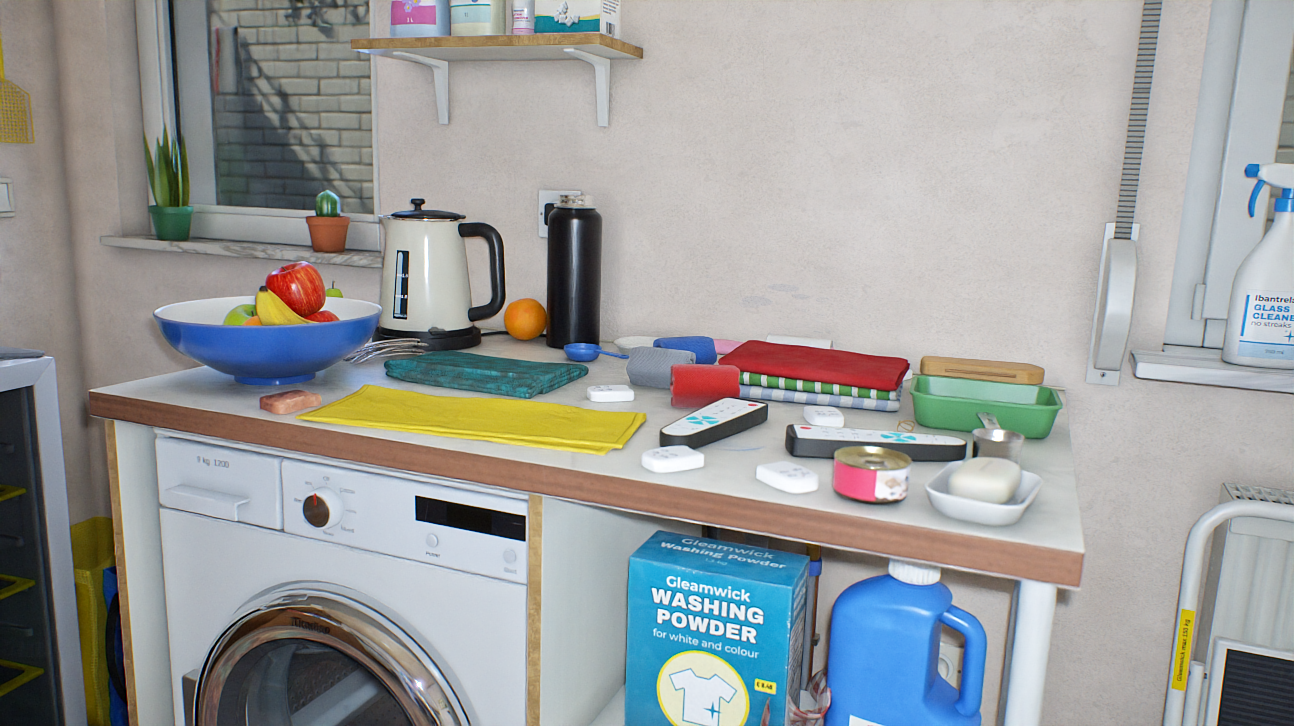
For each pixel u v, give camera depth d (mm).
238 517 1223
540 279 1703
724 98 1521
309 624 1146
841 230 1486
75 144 2083
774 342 1470
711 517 894
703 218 1568
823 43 1449
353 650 1128
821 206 1492
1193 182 1356
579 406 1198
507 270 1726
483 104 1687
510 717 1116
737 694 1076
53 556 1625
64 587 1653
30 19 2001
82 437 2214
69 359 2163
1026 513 860
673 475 933
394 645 1122
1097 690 1458
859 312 1497
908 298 1465
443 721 1106
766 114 1500
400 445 1019
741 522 883
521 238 1703
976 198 1404
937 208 1427
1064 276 1377
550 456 981
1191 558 1241
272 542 1213
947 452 1007
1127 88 1306
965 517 827
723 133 1531
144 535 1271
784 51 1473
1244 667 1224
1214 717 1238
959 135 1398
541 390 1255
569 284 1554
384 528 1134
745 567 1076
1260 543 1240
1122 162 1324
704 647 1081
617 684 1242
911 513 849
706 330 1600
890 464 880
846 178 1470
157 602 1303
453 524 1093
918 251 1448
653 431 1092
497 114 1679
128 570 1254
